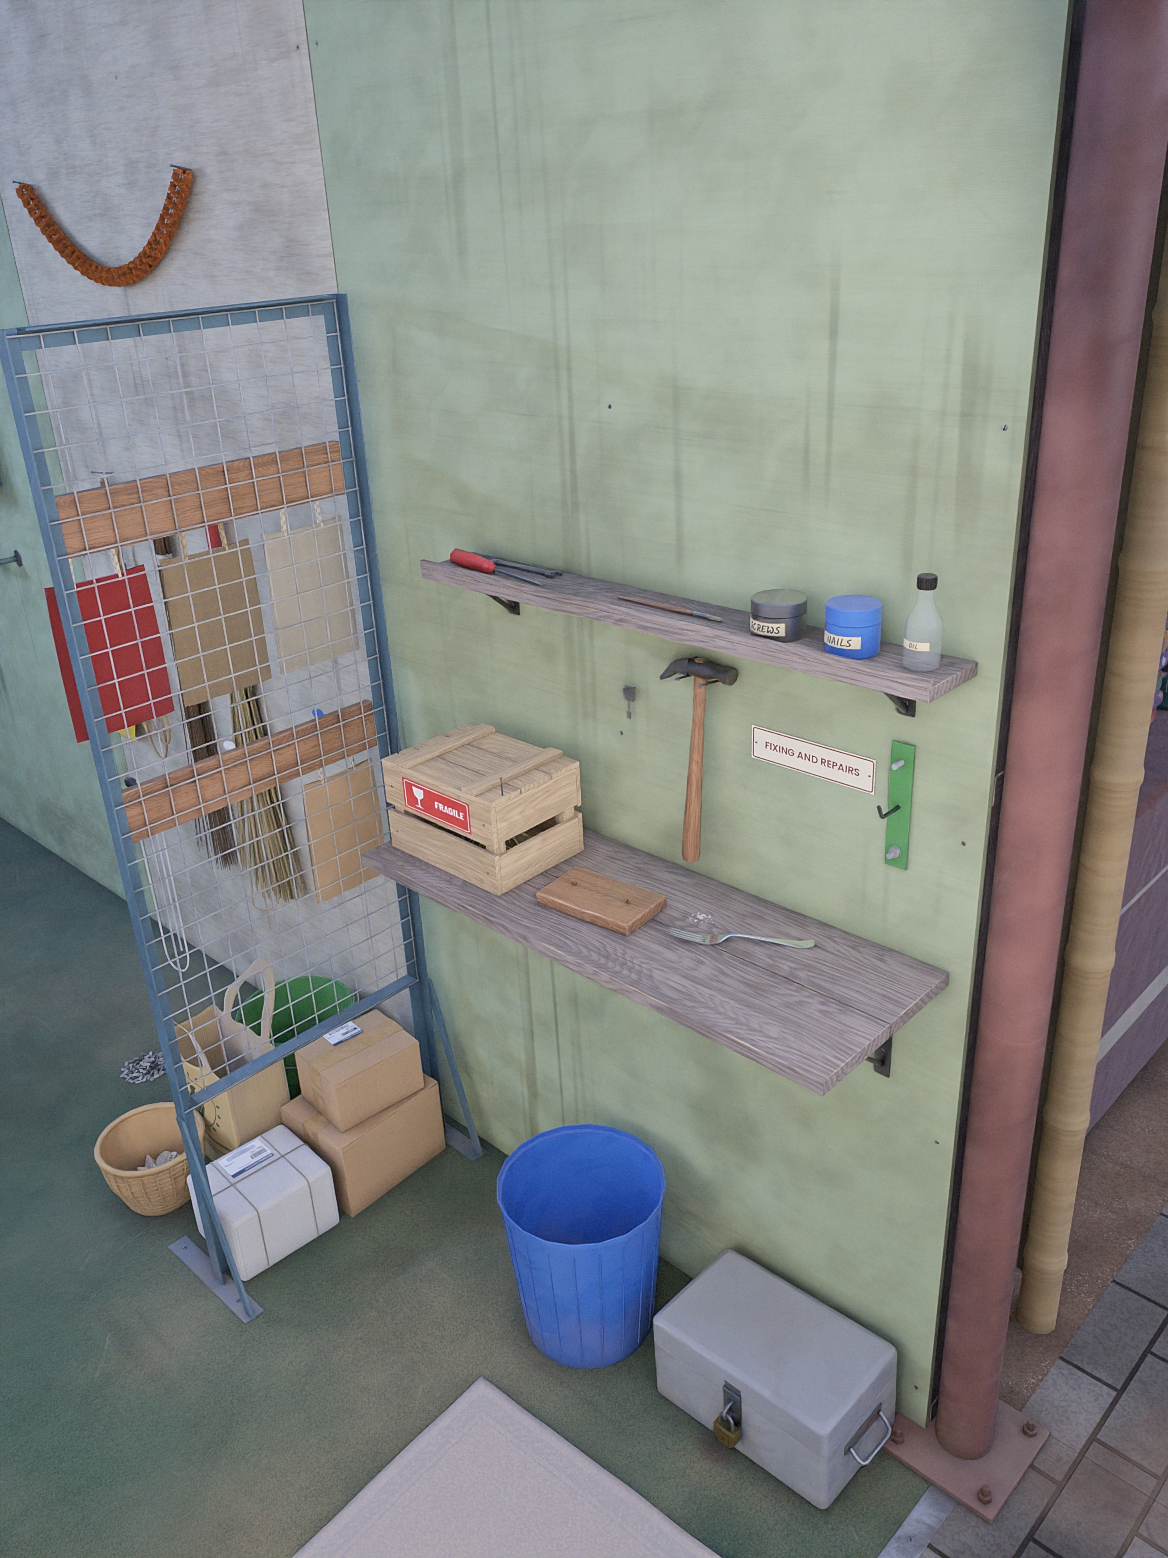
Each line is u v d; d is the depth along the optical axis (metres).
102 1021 3.172
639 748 1.943
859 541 1.541
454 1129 2.733
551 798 1.936
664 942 1.768
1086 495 1.323
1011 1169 1.713
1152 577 1.608
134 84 2.284
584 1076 2.354
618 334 1.695
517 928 1.821
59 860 3.984
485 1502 1.940
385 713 2.317
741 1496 1.939
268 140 2.072
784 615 1.560
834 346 1.475
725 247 1.533
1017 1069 1.641
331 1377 2.173
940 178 1.322
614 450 1.771
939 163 1.318
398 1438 2.060
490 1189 2.567
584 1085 2.364
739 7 1.415
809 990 1.646
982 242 1.314
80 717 1.951
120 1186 2.480
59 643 1.894
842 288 1.443
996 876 1.566
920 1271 1.901
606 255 1.664
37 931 3.591
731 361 1.583
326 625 2.238
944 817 1.592
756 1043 1.550
